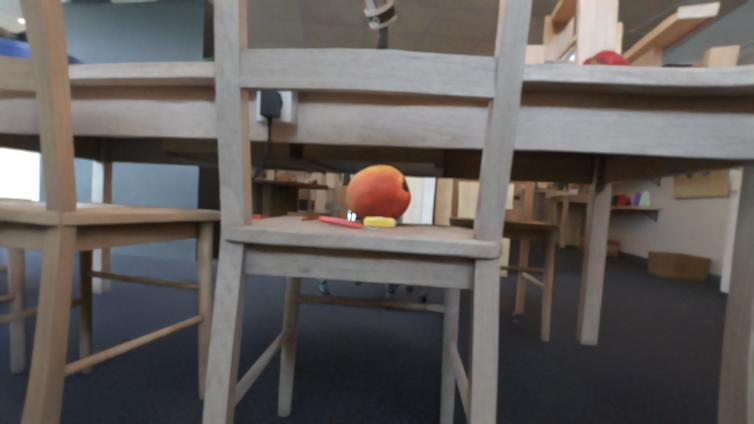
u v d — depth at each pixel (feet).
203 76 2.720
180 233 2.963
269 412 3.121
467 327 5.644
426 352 4.580
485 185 1.661
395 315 6.009
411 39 14.611
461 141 2.677
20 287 3.395
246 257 1.811
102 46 10.058
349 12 12.815
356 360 4.228
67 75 1.948
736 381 2.517
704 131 2.449
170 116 2.988
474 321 1.692
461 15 12.571
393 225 2.208
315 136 2.828
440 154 4.176
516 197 34.219
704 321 6.663
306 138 2.839
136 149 6.134
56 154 1.937
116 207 2.790
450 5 11.985
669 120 2.478
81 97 3.100
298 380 3.696
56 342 1.988
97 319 5.036
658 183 14.458
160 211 2.606
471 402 1.674
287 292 2.968
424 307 2.921
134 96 3.027
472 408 1.672
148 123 3.018
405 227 2.398
